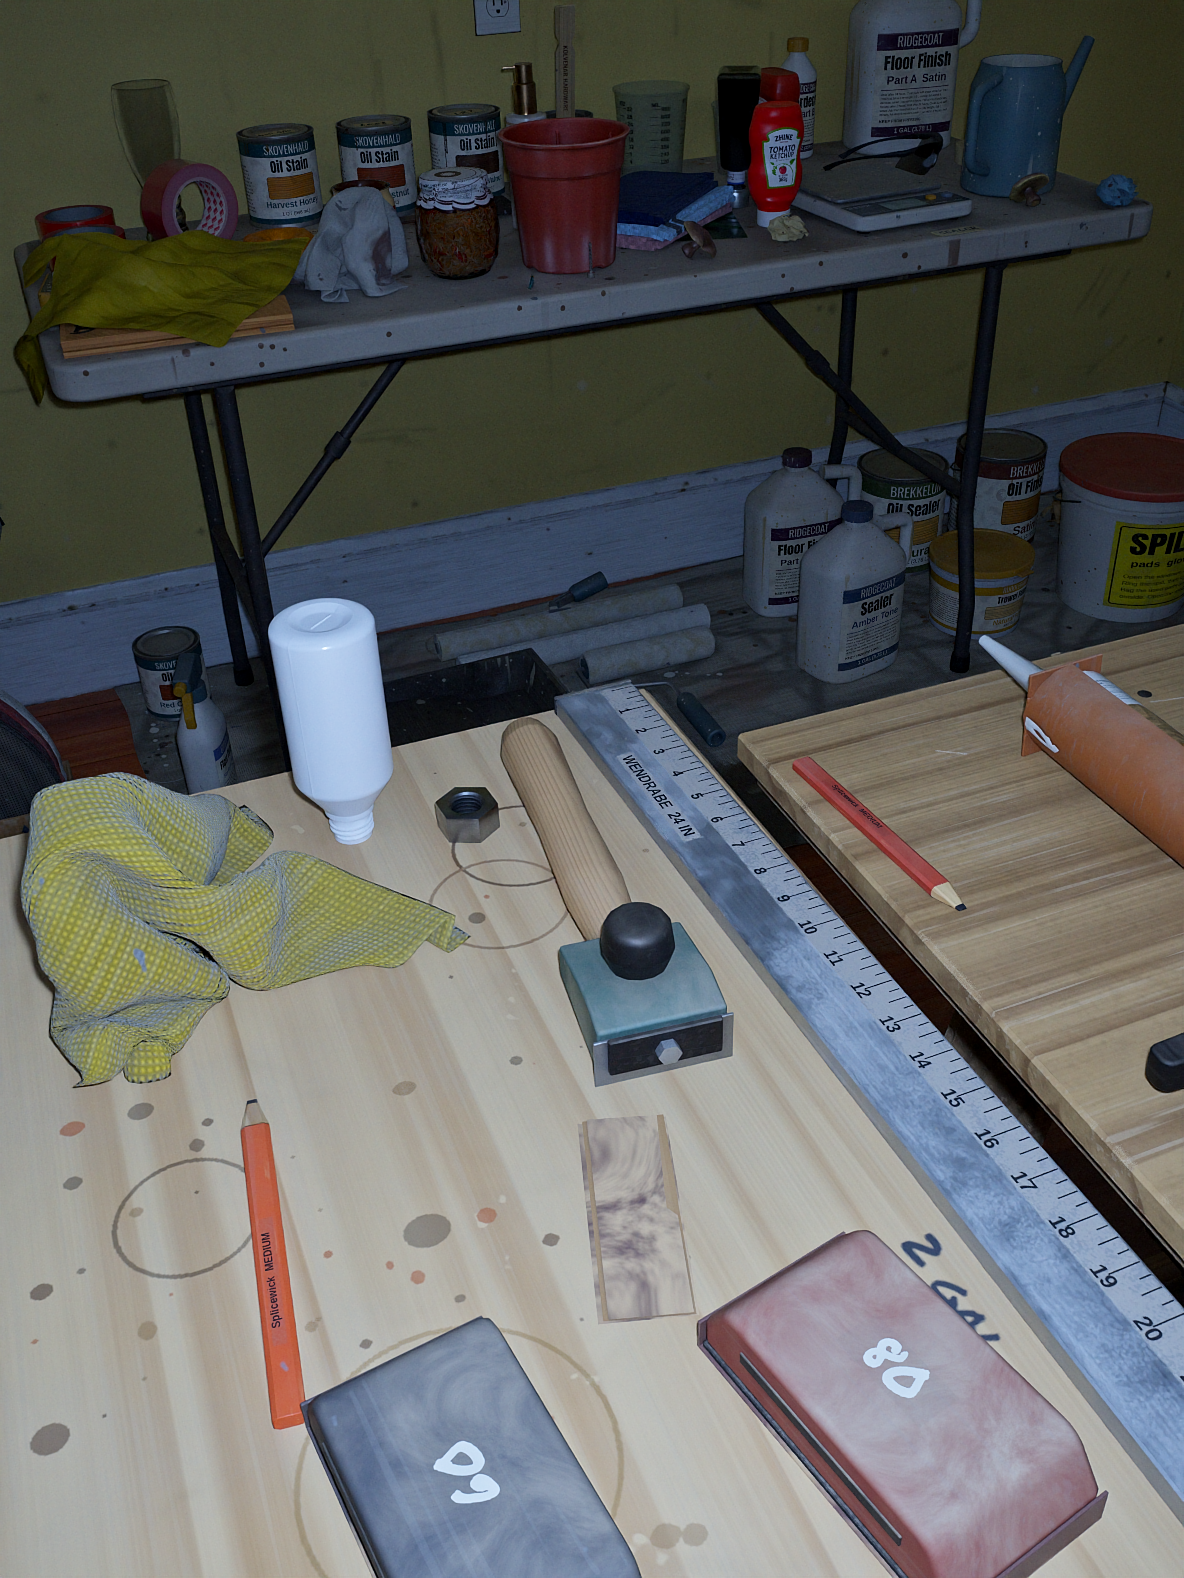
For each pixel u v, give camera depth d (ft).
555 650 8.335
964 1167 1.955
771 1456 1.675
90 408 7.594
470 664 7.998
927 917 2.436
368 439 8.232
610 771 2.757
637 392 8.691
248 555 6.430
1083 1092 2.110
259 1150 2.038
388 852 2.628
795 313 8.803
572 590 8.579
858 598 7.836
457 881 2.554
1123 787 2.535
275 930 2.299
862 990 2.240
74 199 7.063
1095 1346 1.732
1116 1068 2.146
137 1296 1.878
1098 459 8.482
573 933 2.431
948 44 7.593
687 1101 2.120
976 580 8.260
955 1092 2.063
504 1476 1.545
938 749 2.842
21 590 7.956
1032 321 9.458
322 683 2.397
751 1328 1.683
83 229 6.510
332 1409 1.615
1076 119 8.817
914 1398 1.605
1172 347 9.988
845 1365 1.640
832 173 7.075
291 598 8.485
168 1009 2.224
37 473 7.667
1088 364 9.802
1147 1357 1.718
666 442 8.937
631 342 8.511
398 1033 2.252
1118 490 8.115
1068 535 8.577
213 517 7.638
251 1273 1.901
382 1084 2.166
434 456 8.431
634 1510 1.628
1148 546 8.276
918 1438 1.567
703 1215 1.954
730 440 9.095
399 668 8.426
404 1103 2.134
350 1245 1.932
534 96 6.571
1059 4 8.394
